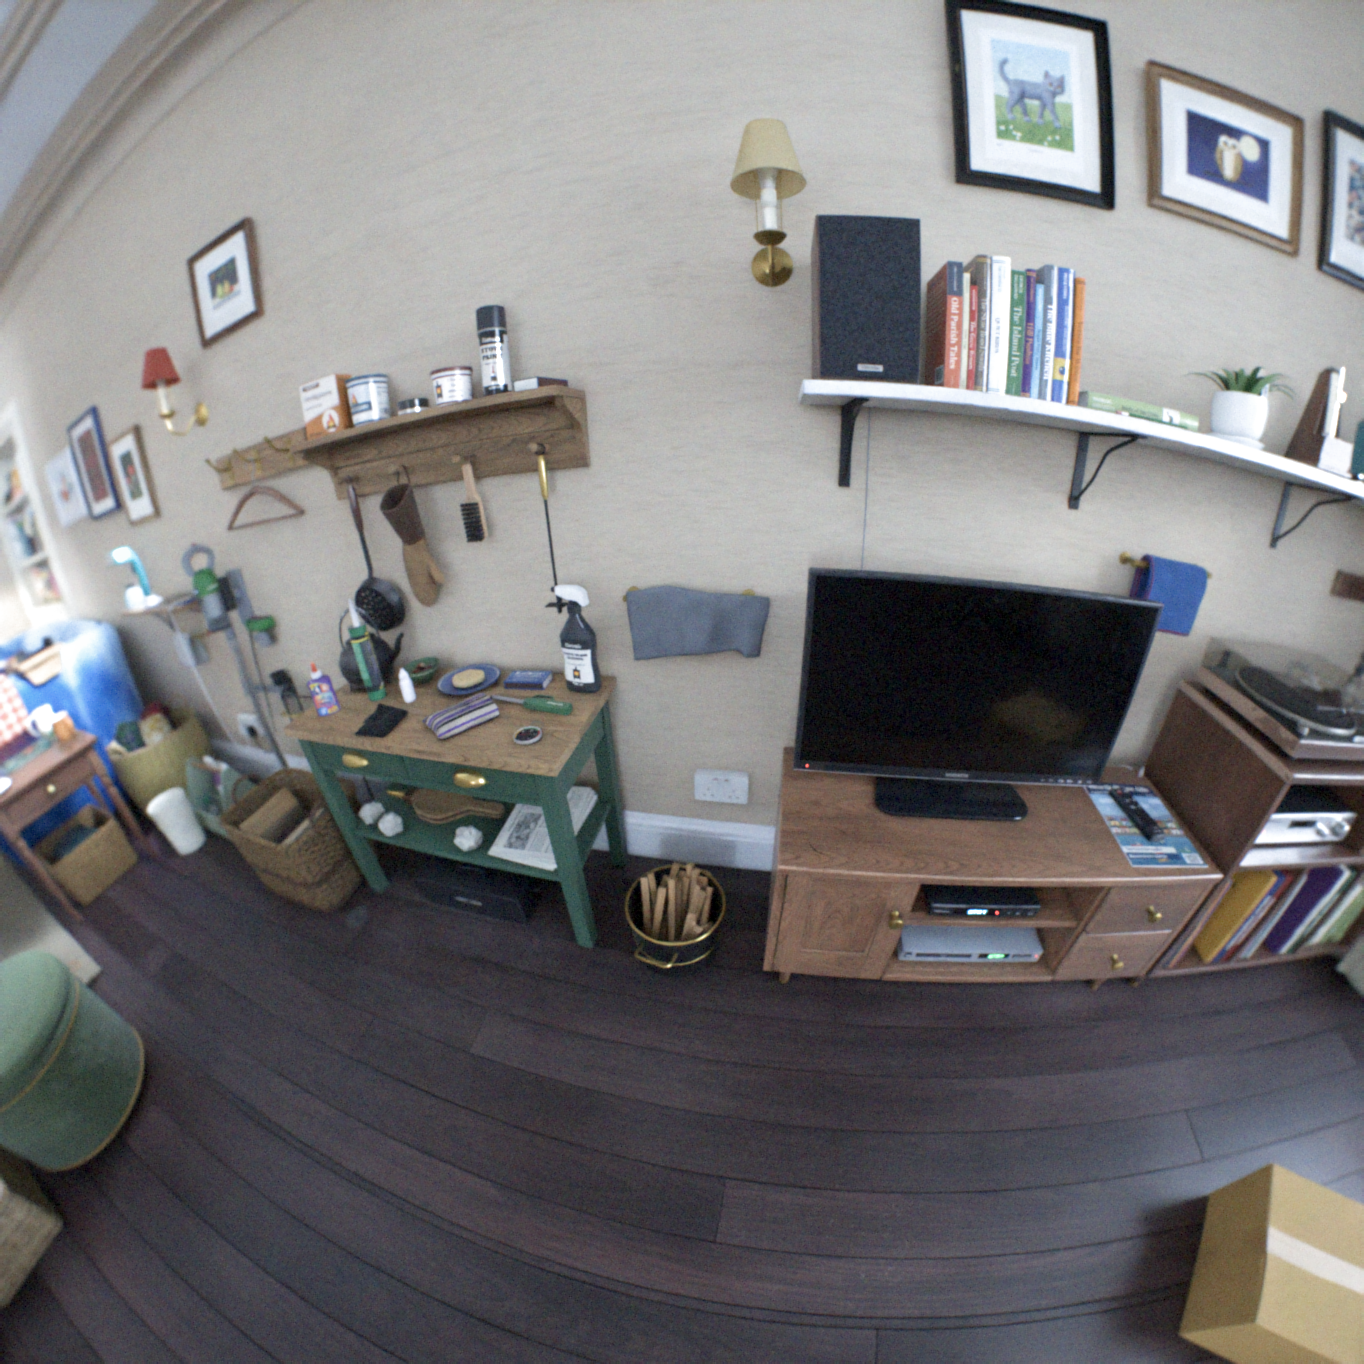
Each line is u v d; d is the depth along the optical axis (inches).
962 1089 33.42
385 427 37.51
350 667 48.65
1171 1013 33.56
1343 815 23.61
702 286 32.76
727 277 32.06
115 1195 19.54
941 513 37.31
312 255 34.92
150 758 59.10
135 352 42.58
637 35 22.26
